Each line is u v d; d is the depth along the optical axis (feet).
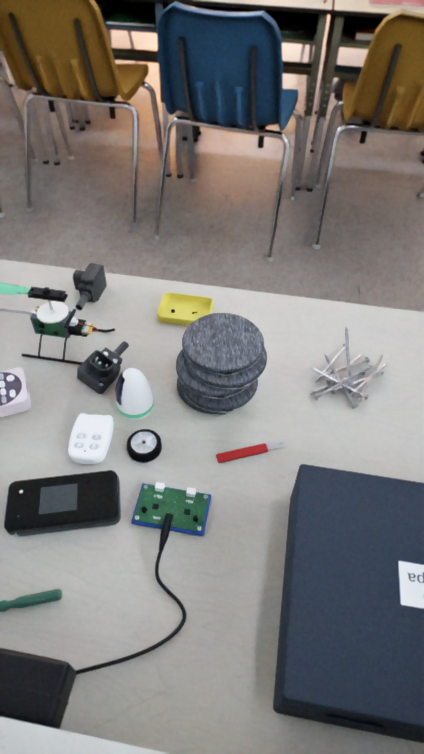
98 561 1.580
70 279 2.438
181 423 1.915
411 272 6.478
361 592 1.321
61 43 5.588
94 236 6.875
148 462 1.806
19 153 8.296
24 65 5.991
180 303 2.330
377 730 1.270
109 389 2.014
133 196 6.848
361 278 6.388
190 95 5.591
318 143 7.117
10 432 1.878
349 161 8.279
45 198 7.454
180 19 4.918
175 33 5.052
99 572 1.559
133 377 1.805
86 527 1.634
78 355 2.127
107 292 2.382
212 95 5.484
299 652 1.230
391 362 2.126
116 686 1.367
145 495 1.697
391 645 1.242
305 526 1.434
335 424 1.922
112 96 6.438
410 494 1.501
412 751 1.286
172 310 2.293
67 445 1.846
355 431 1.903
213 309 2.317
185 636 1.448
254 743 1.292
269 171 8.039
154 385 2.030
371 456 1.834
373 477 1.535
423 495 1.500
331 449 1.851
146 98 9.723
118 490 1.697
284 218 7.211
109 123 9.029
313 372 2.085
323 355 2.146
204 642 1.438
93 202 7.404
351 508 1.470
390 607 1.298
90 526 1.633
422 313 2.320
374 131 6.111
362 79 5.430
